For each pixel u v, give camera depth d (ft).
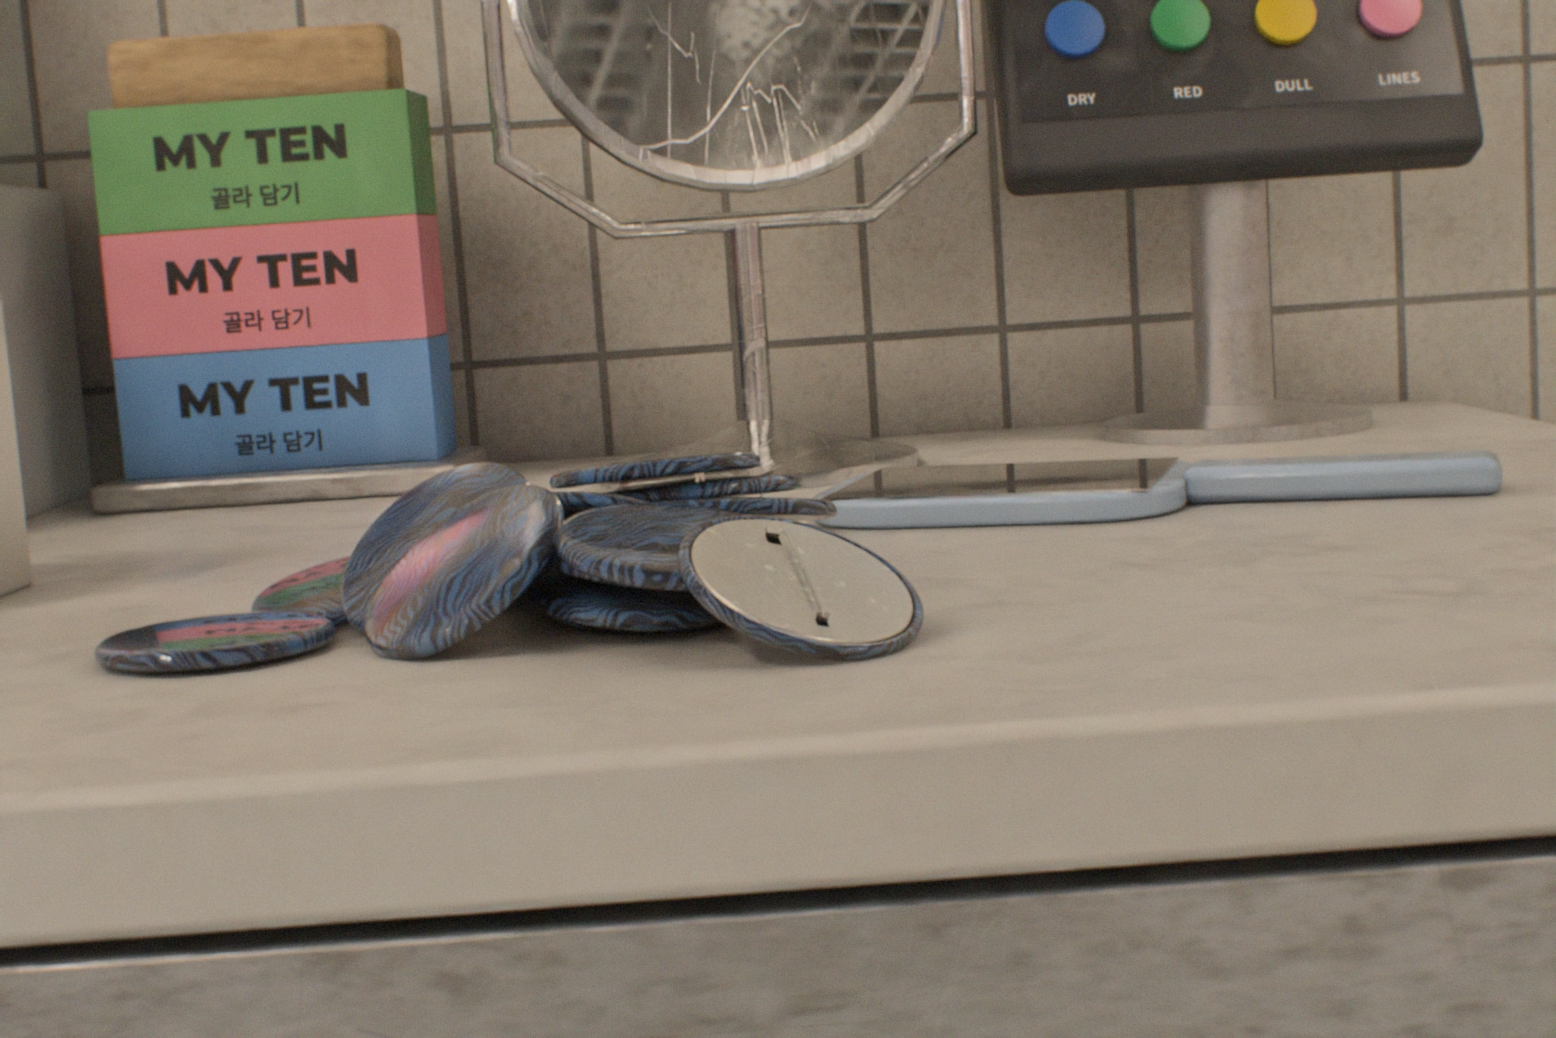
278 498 2.911
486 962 1.376
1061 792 1.352
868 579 1.669
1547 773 1.358
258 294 2.932
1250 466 2.273
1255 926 1.386
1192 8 2.881
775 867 1.353
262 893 1.347
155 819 1.339
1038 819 1.353
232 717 1.525
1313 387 3.307
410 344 2.935
